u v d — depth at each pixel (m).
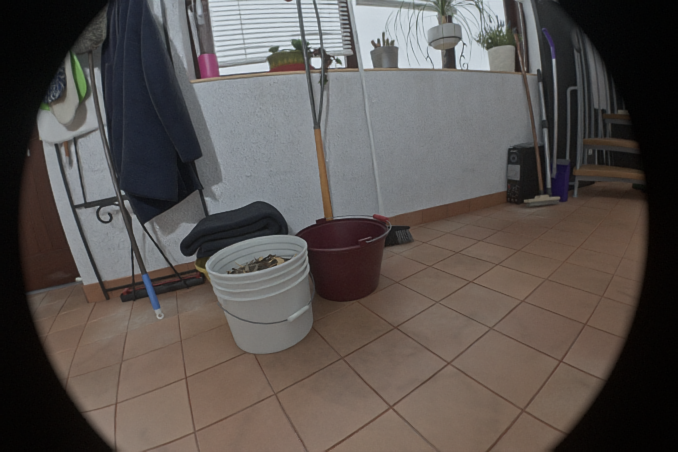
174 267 1.318
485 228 1.540
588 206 1.657
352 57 1.742
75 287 1.409
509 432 0.465
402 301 0.966
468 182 1.827
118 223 1.194
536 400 0.517
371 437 0.513
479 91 1.695
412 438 0.498
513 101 1.813
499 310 0.836
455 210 1.830
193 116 1.206
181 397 0.652
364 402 0.597
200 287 1.266
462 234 1.500
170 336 0.913
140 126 0.893
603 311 0.719
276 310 0.755
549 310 0.788
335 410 0.586
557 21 1.748
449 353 0.702
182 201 1.273
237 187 1.344
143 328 0.972
